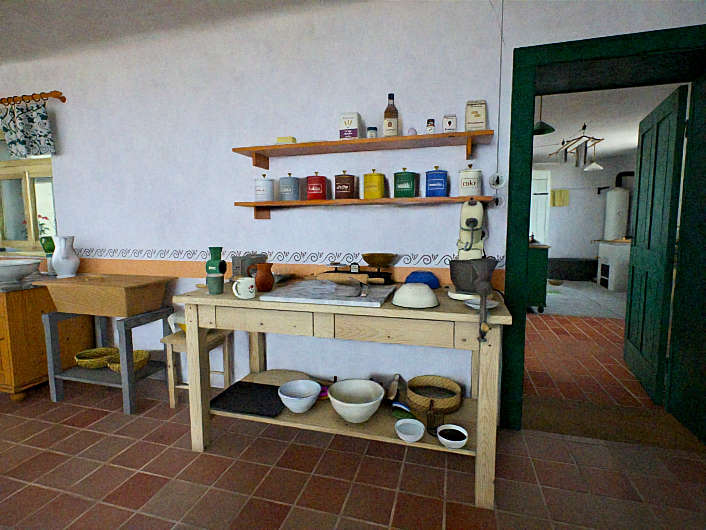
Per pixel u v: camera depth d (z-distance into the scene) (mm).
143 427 2072
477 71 1926
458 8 1922
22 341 2359
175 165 2496
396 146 2000
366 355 2249
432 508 1472
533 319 4331
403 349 2181
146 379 2713
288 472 1690
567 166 7517
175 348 2245
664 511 1451
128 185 2621
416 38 1993
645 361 2480
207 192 2447
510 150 1893
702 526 1378
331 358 2315
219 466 1735
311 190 2065
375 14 2040
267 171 2312
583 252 7587
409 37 2003
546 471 1687
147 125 2527
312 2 2057
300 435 1985
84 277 2496
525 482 1618
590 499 1516
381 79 2065
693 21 1662
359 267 2026
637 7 1713
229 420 2140
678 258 2140
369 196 1978
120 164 2622
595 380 2657
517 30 1857
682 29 1652
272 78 2243
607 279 6260
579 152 4872
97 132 2651
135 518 1430
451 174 2011
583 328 3954
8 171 3113
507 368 2007
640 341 2607
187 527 1386
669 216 2167
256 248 2386
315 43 2149
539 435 1972
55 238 2598
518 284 1950
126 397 2202
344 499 1523
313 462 1760
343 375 2304
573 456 1794
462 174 1850
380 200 1912
